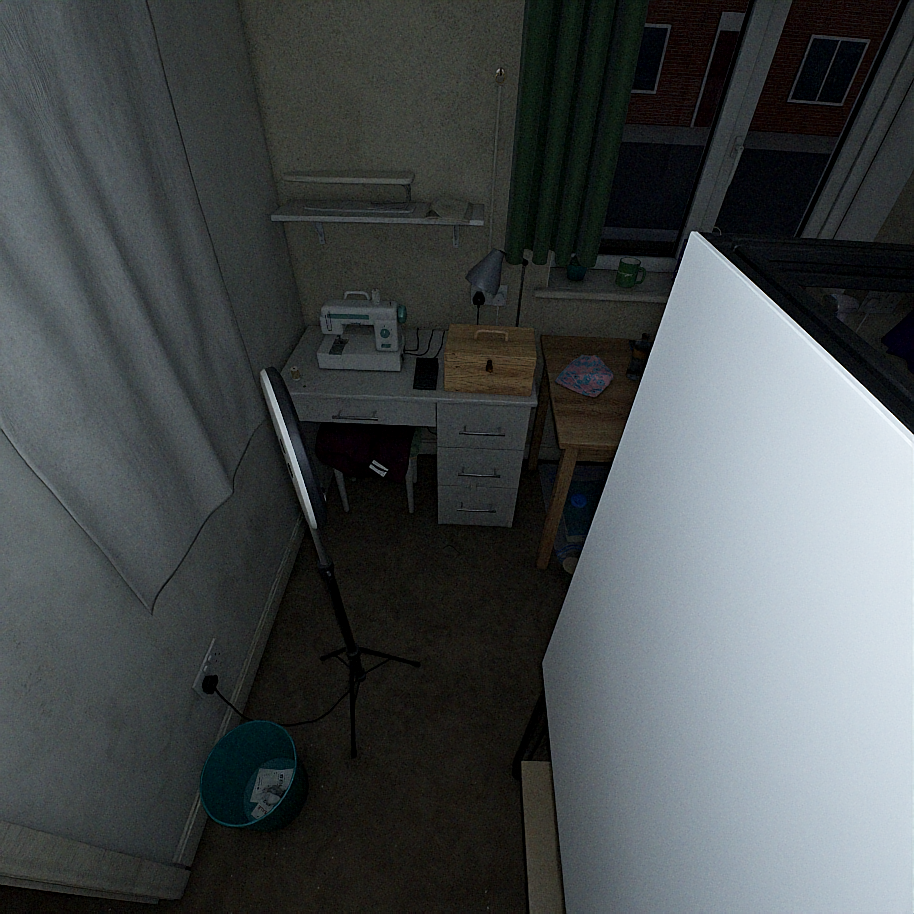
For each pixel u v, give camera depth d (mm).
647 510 441
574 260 1868
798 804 228
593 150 1498
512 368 1572
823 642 220
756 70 1517
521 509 2229
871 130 1600
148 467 970
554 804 1185
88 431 804
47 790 800
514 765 1397
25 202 663
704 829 314
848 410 210
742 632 285
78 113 748
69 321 754
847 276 359
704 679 326
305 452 693
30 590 764
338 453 1757
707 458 335
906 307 1823
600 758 546
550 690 845
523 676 1654
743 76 1522
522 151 1395
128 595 1005
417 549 2051
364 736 1503
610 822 500
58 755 824
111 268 847
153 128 940
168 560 1077
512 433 1734
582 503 2183
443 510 2058
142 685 1058
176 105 1073
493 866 1264
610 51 1321
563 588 1918
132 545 965
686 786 342
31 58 653
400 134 1524
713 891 297
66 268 738
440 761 1454
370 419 1665
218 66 1235
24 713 754
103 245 823
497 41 1346
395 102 1464
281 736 1322
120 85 824
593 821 559
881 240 1657
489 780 1418
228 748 1275
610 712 519
